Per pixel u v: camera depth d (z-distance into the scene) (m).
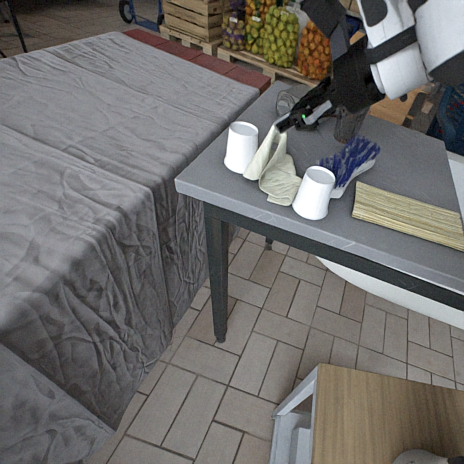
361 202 0.517
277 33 2.581
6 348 0.301
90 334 0.439
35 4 2.723
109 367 0.529
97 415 0.529
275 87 0.788
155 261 0.564
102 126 0.537
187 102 0.672
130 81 0.670
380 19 0.276
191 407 0.944
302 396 0.620
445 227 0.537
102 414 0.548
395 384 0.497
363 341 1.258
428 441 0.450
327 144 0.649
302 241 0.513
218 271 0.682
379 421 0.452
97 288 0.414
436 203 0.600
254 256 1.415
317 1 0.290
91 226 0.386
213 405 0.963
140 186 0.456
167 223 0.553
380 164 0.650
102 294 0.430
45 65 0.624
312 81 2.805
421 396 0.495
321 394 0.456
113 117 0.563
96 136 0.514
